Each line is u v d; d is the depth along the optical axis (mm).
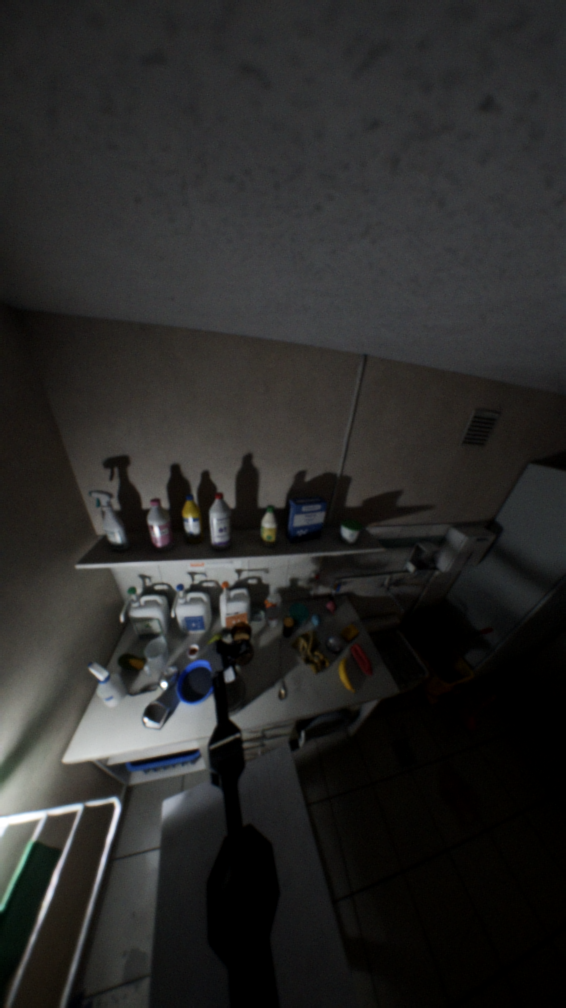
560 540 1127
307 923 489
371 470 1083
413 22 107
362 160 180
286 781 714
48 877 439
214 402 809
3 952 338
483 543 1352
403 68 124
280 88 139
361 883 919
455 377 936
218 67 131
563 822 1095
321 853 988
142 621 1051
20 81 140
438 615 1755
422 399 957
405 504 1236
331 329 600
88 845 799
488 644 1476
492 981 731
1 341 545
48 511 705
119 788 1037
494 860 984
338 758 1309
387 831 1059
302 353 786
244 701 913
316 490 1077
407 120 149
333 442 975
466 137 155
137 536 957
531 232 227
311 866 565
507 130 147
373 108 145
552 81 121
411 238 259
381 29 111
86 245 316
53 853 459
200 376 760
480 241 249
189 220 262
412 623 1771
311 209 234
